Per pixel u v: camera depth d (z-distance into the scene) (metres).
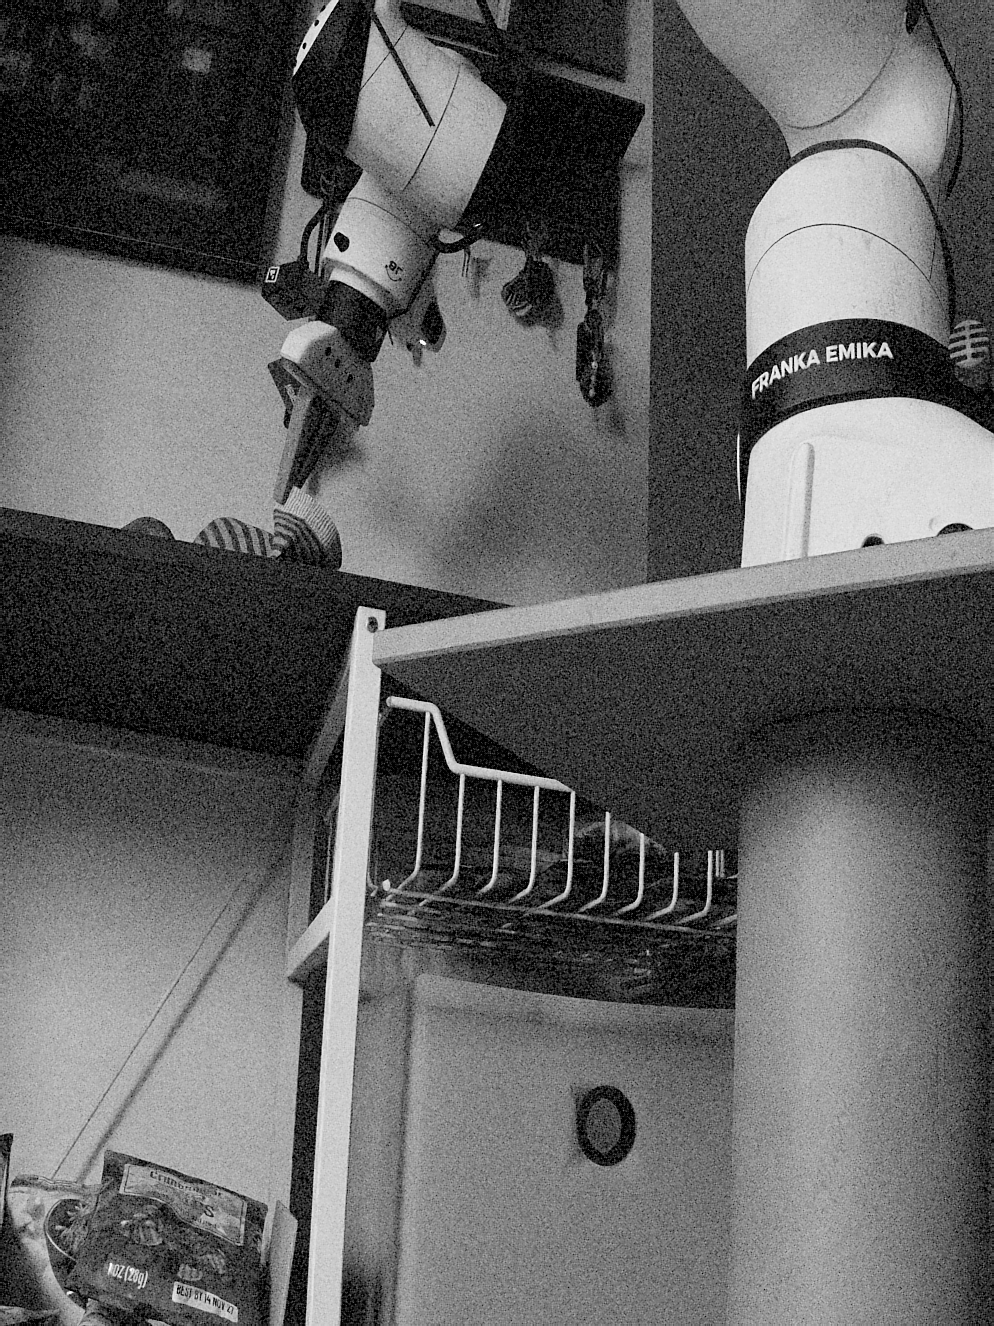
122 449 1.188
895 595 0.398
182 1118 1.072
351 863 0.747
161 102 1.243
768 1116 0.486
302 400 0.969
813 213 0.569
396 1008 0.814
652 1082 0.792
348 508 1.247
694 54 2.171
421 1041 0.751
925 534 0.499
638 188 1.447
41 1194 0.823
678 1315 0.762
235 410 1.233
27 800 1.089
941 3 1.985
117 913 1.094
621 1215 0.764
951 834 0.491
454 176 0.882
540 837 1.234
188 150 1.241
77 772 1.109
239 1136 1.084
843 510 0.515
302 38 1.354
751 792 0.534
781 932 0.499
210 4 1.287
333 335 0.958
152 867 1.113
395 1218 0.750
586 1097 0.773
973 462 0.499
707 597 0.424
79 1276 0.700
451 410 1.306
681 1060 0.802
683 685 0.493
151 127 1.234
